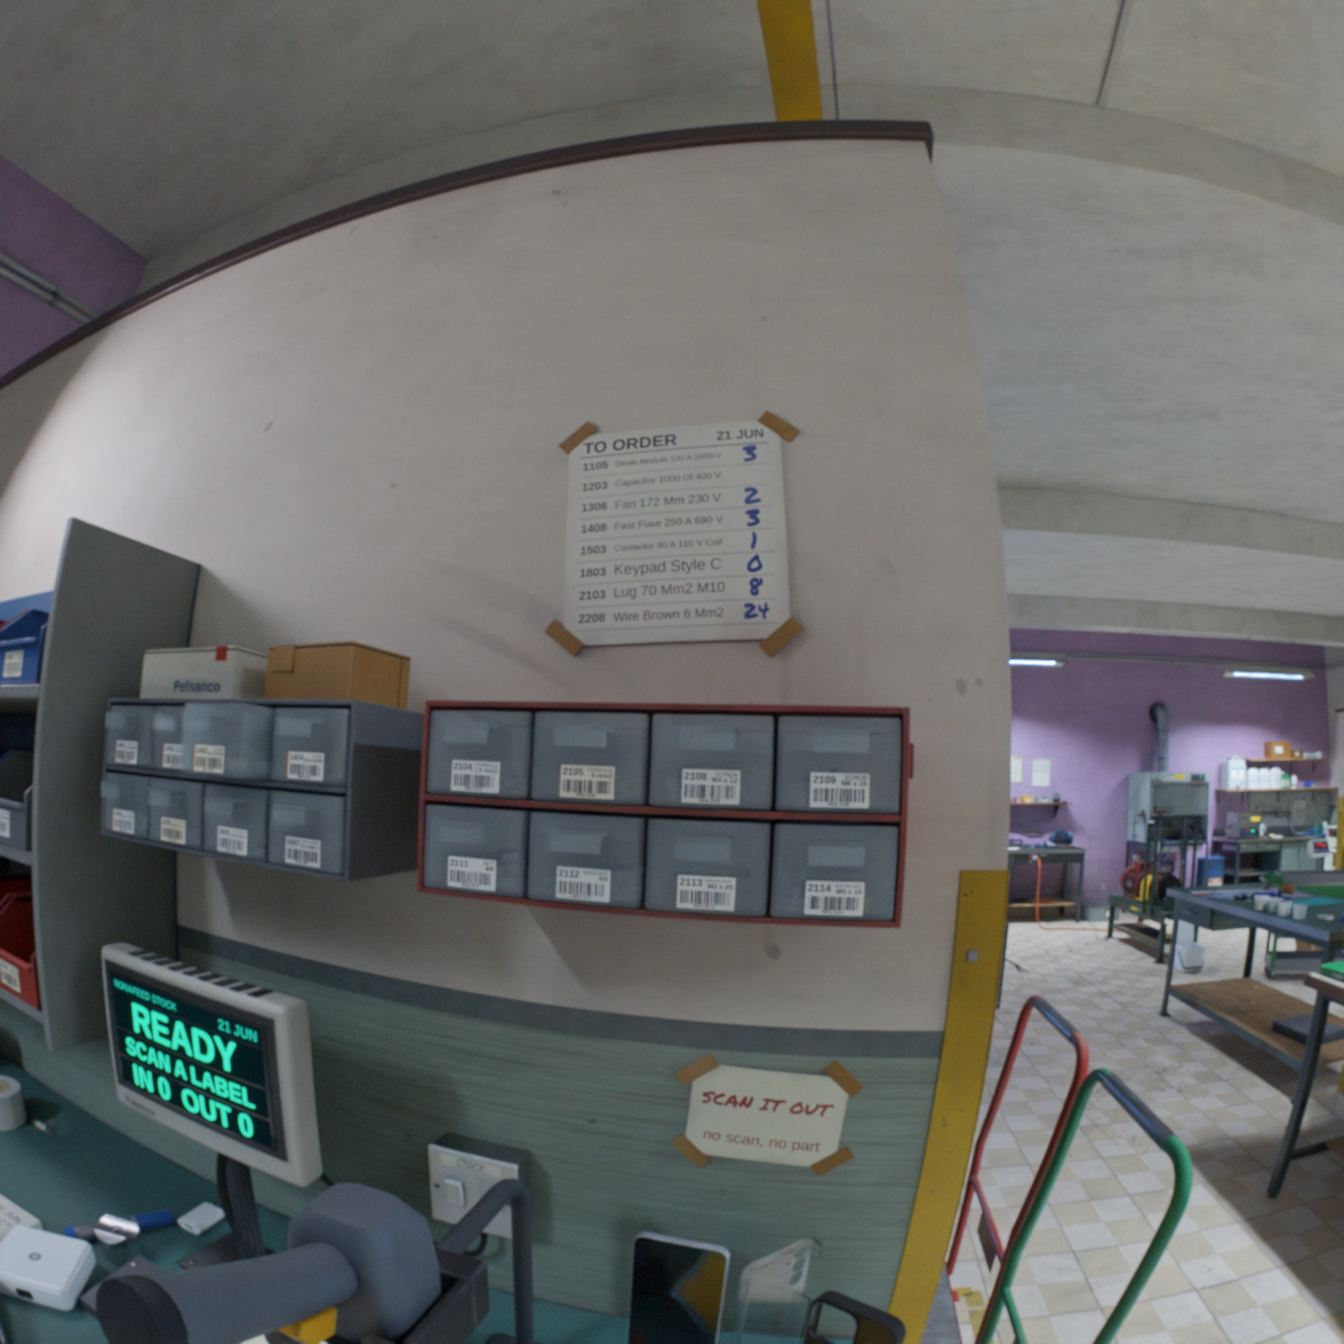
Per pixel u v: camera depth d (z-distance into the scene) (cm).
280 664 57.2
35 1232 41.5
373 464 70.6
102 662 61.9
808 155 62.9
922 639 56.2
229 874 70.3
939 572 56.3
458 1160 56.7
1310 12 53.2
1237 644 682.3
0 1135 58.4
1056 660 643.5
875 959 54.5
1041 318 243.7
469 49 138.7
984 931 52.4
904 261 59.3
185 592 73.3
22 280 154.6
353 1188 29.2
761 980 56.5
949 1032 52.1
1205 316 207.0
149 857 68.2
